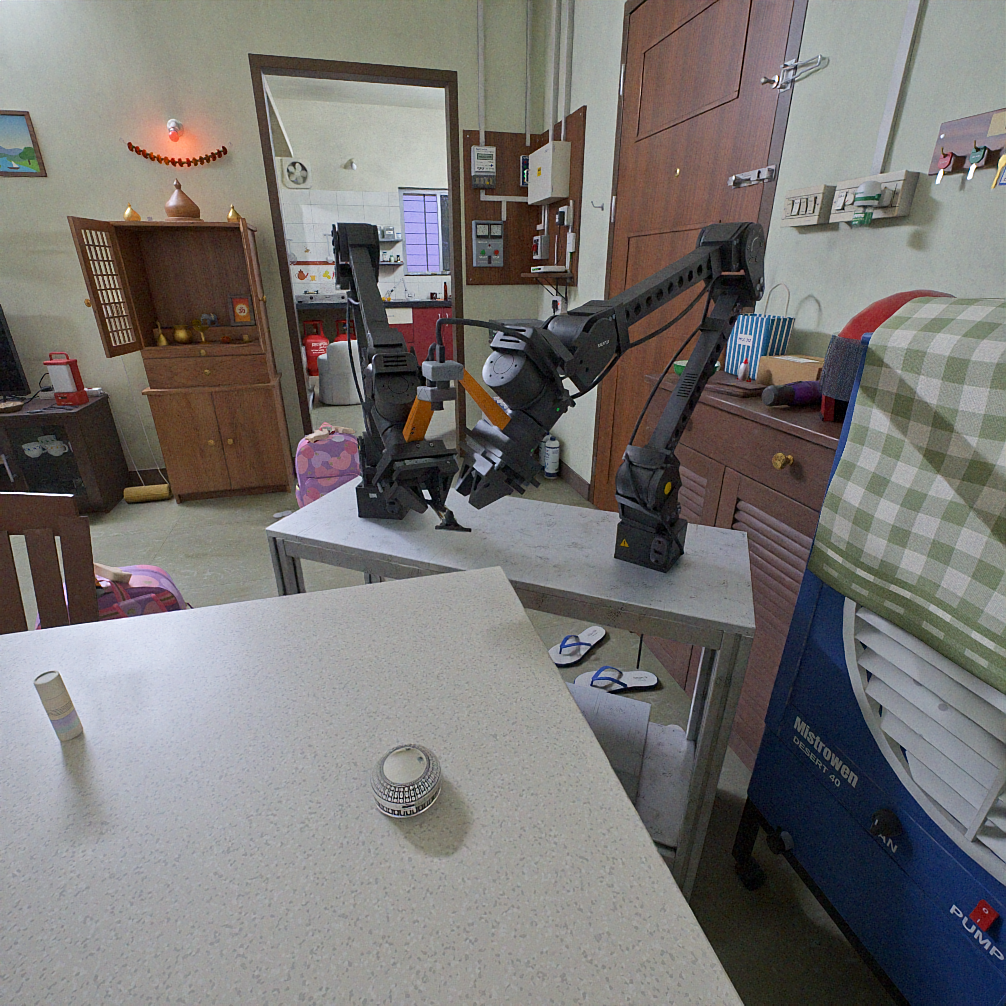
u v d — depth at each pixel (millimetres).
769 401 1110
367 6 2548
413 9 2599
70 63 2351
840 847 791
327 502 1173
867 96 1174
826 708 795
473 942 339
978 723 582
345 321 6292
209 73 2491
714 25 1598
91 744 482
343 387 4941
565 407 627
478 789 441
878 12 1128
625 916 352
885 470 654
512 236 3114
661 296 755
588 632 1816
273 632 634
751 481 1155
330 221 6250
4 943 336
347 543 994
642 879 374
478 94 2803
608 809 424
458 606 684
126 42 2373
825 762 805
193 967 325
